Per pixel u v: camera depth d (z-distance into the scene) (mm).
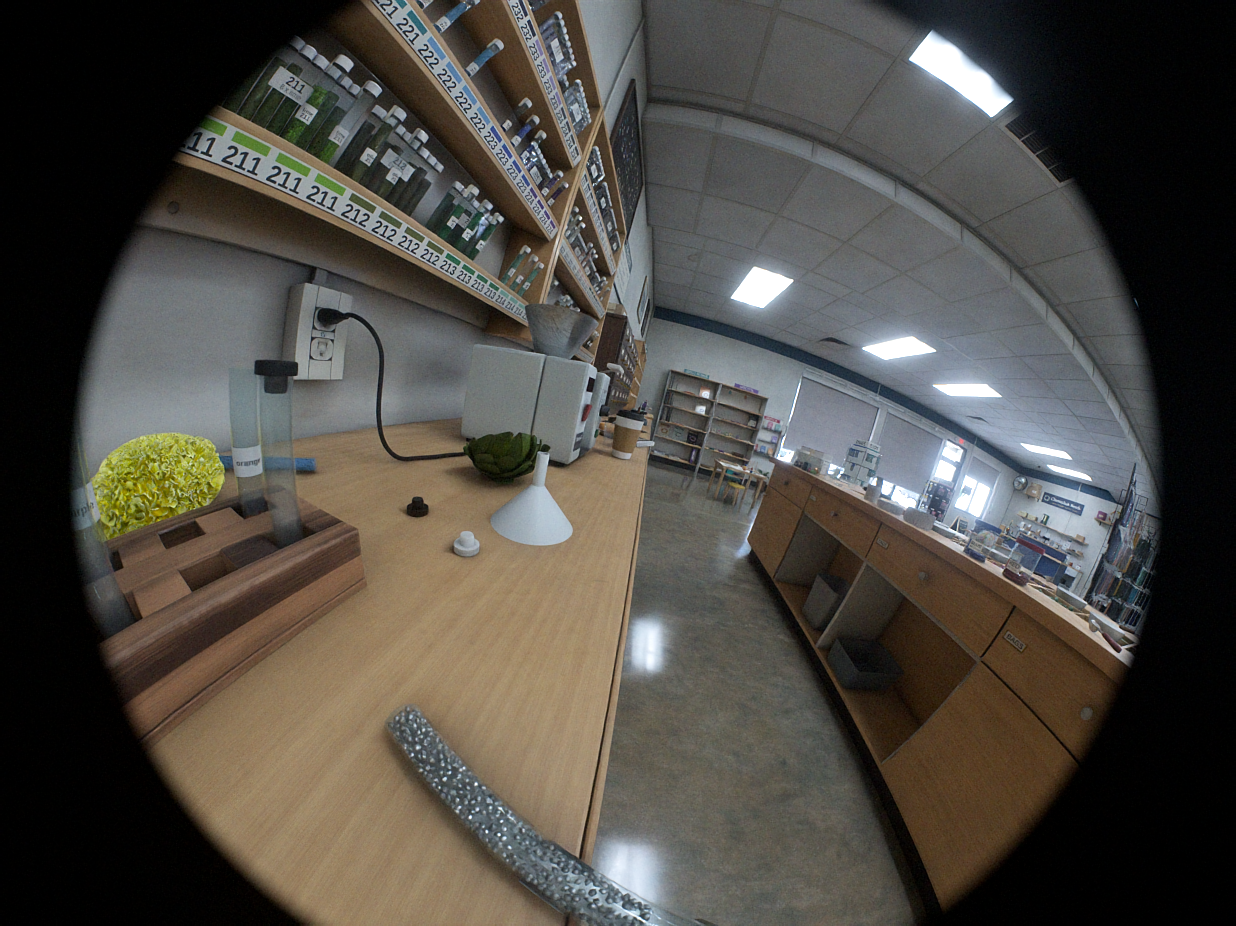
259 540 87
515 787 72
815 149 1024
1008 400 2538
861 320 3023
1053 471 3432
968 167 575
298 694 68
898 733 699
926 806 347
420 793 59
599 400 599
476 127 249
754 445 5462
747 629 1488
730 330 5273
